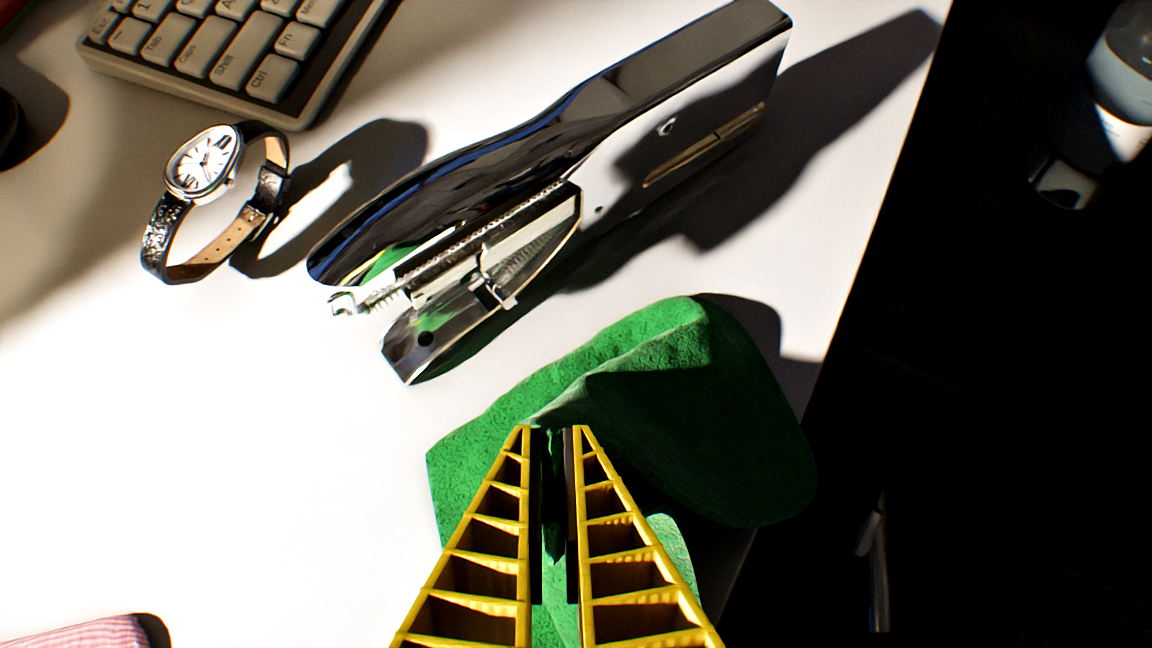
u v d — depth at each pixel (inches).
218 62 14.08
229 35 14.38
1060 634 36.86
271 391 11.92
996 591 37.90
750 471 10.84
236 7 14.66
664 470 8.94
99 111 14.30
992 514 39.64
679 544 8.35
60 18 15.39
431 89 14.45
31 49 15.03
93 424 11.61
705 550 10.95
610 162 11.27
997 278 22.58
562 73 14.61
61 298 12.57
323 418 11.75
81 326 12.35
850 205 13.40
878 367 16.07
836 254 13.00
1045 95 25.19
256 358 12.15
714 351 11.45
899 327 21.62
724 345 11.63
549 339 12.34
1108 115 19.79
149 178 13.62
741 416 11.37
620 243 13.08
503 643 5.24
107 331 12.31
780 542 39.19
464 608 5.14
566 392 9.90
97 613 10.37
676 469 9.48
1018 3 28.16
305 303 12.58
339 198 13.44
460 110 14.24
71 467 11.30
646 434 9.78
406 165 13.73
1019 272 22.55
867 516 22.41
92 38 14.23
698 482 9.70
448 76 14.58
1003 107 24.96
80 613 10.36
